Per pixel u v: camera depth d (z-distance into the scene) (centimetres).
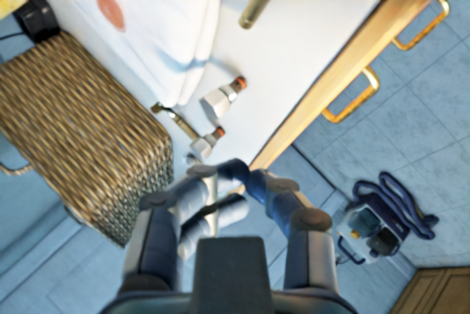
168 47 30.8
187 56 30.6
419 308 191.0
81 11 39.8
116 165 54.5
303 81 26.9
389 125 155.5
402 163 167.1
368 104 155.2
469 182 145.4
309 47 23.9
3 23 67.4
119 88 58.8
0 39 63.3
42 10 55.2
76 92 56.3
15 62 54.5
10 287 154.8
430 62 119.2
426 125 140.7
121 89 59.0
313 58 24.4
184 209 13.6
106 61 55.9
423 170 160.4
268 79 29.7
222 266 6.6
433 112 133.7
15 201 133.2
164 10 26.6
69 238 169.9
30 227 164.5
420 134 146.4
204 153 41.3
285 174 217.2
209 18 26.8
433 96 128.5
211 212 16.0
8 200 127.9
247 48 28.6
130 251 10.6
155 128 58.5
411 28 114.8
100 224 58.8
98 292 168.8
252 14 23.2
